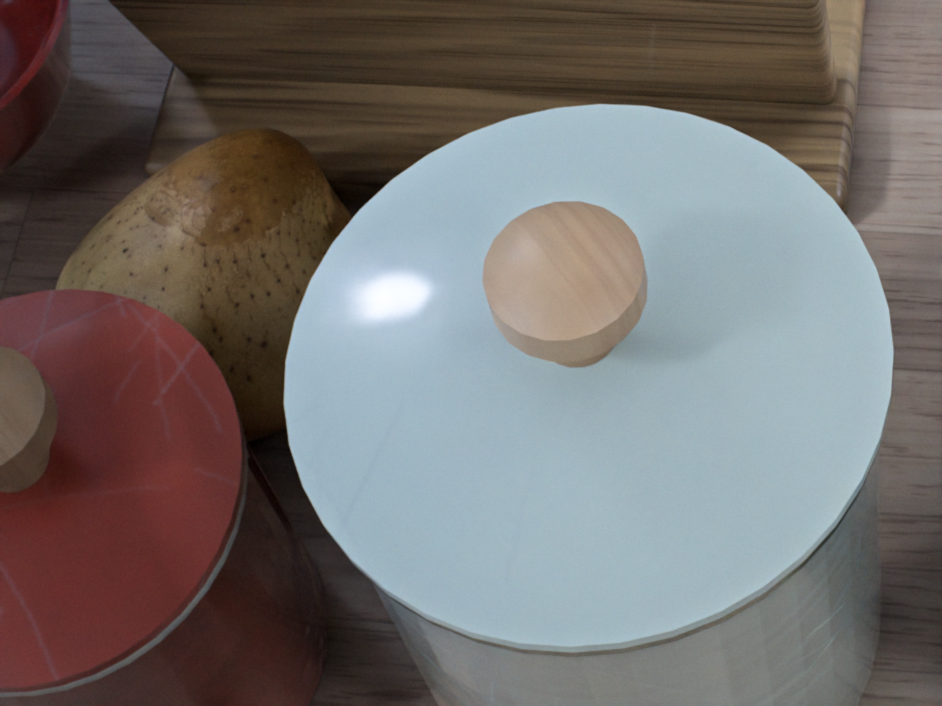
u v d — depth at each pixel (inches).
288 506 21.96
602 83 23.41
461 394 16.24
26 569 17.14
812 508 15.96
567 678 16.45
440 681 18.07
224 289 20.77
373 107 23.84
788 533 15.86
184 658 18.04
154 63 24.99
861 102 24.30
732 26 21.31
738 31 21.44
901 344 22.69
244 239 20.92
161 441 17.80
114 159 24.30
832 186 23.07
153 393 18.06
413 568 15.80
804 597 16.89
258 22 22.11
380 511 16.00
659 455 15.95
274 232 21.05
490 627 15.59
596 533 15.74
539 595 15.63
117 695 17.79
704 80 23.06
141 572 17.27
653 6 20.89
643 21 21.34
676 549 15.73
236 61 23.47
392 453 16.15
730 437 16.05
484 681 17.05
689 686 16.90
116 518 17.37
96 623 17.08
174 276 20.76
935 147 23.95
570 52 22.44
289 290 20.99
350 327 16.79
